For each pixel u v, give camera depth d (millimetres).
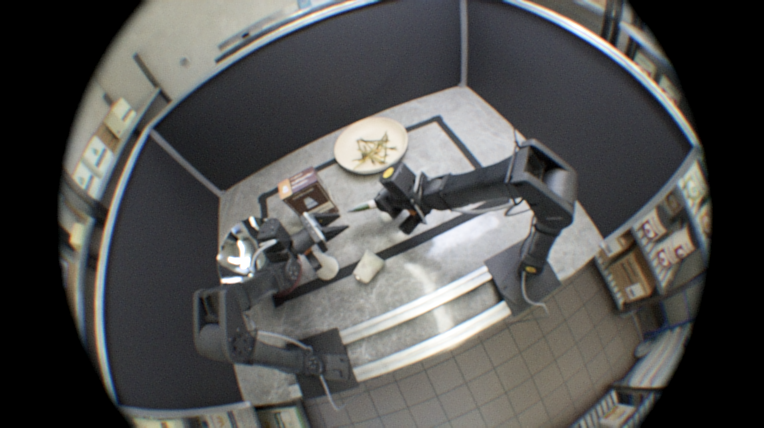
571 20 872
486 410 1107
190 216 793
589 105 477
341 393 1324
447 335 588
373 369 586
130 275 405
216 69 595
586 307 1230
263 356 360
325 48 734
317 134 1063
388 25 731
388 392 1287
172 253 624
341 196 908
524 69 659
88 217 379
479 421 1080
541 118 716
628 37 523
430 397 1226
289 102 868
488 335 1336
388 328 660
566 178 289
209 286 759
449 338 589
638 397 572
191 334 558
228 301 303
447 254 732
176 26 717
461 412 1137
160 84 957
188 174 850
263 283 430
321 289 756
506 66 738
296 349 480
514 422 1015
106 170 504
